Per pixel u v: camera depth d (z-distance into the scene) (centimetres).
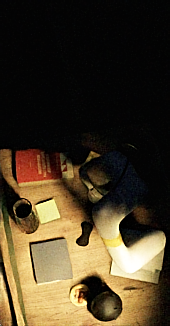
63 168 142.7
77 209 143.3
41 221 141.2
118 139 141.1
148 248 109.9
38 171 142.5
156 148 148.4
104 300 120.8
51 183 145.3
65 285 137.4
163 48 184.2
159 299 136.1
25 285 137.5
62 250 138.3
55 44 253.4
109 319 122.3
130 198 97.6
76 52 252.3
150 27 208.3
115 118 241.3
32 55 251.6
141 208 143.3
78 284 137.5
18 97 244.6
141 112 242.2
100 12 259.7
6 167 147.1
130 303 135.9
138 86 246.3
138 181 98.1
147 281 136.2
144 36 225.5
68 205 143.7
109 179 100.2
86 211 143.1
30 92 245.3
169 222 142.1
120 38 254.7
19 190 145.1
